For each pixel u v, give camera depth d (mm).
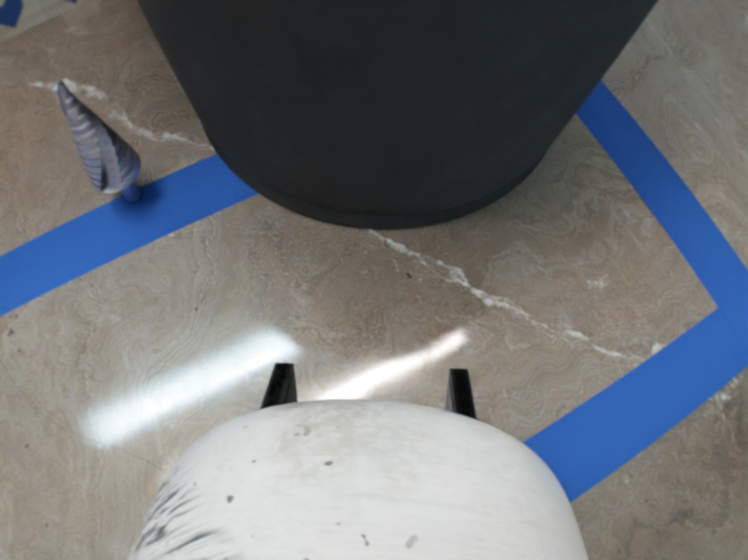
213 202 291
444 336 269
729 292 286
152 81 324
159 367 255
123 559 220
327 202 264
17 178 293
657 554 231
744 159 325
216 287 273
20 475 230
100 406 246
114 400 248
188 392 252
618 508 240
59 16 347
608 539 234
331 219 284
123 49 334
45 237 279
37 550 217
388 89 169
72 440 239
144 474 235
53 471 232
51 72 326
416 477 66
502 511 65
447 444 73
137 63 329
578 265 288
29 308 263
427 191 247
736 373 268
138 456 238
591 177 311
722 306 283
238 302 270
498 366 264
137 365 255
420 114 183
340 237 287
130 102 317
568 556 64
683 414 258
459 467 69
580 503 240
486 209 298
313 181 244
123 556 220
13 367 250
